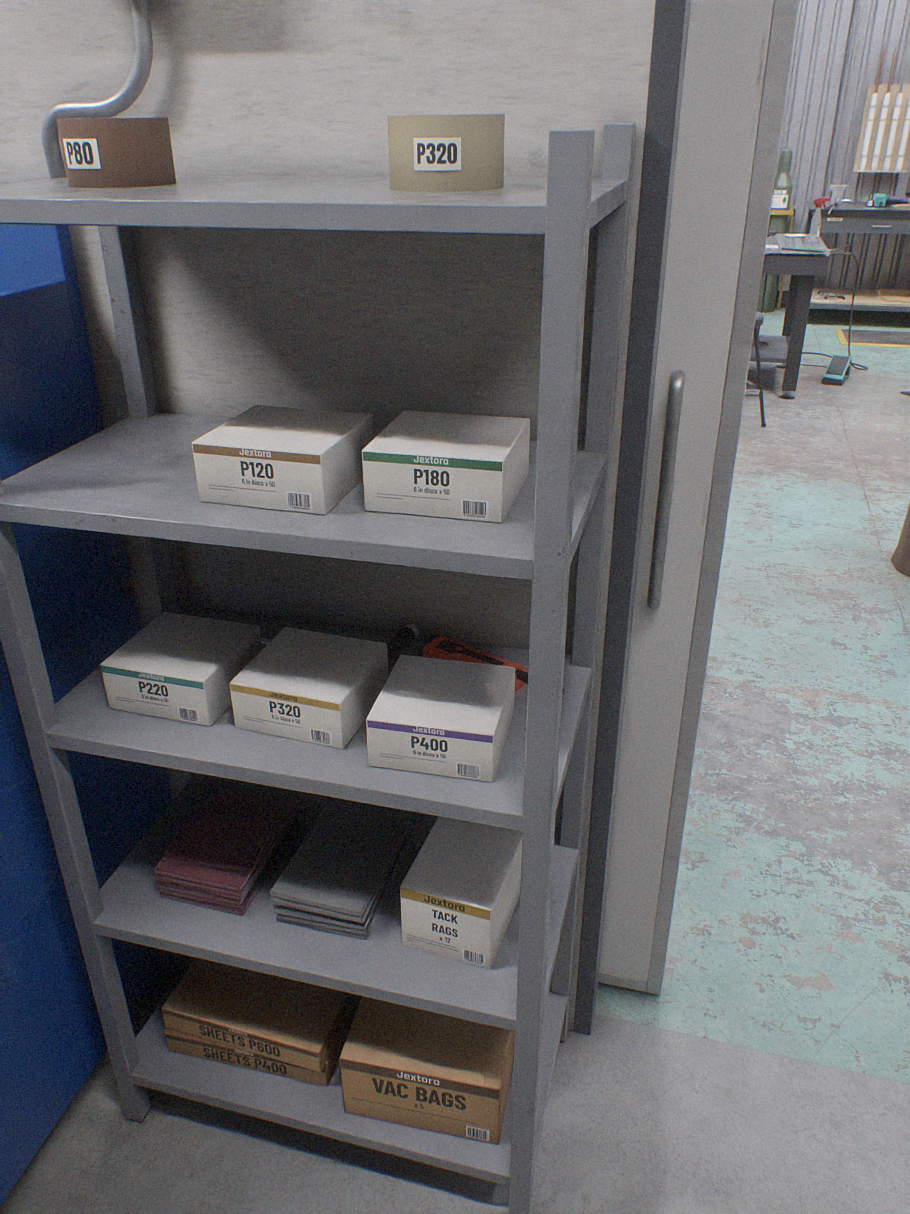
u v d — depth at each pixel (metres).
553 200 0.820
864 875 2.244
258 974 1.706
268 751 1.263
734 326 1.317
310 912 1.445
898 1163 1.631
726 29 1.167
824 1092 1.750
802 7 7.568
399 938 1.441
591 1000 1.817
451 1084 1.478
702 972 1.997
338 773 1.219
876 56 7.563
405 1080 1.498
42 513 1.133
